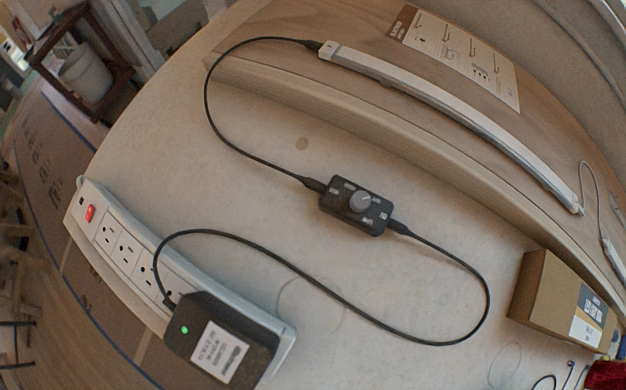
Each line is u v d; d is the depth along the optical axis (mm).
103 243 175
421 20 264
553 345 158
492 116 213
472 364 170
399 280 202
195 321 128
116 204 204
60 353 728
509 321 181
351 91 216
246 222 219
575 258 163
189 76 277
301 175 232
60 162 1152
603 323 115
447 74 229
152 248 175
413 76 209
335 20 256
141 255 173
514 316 170
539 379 144
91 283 912
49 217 1022
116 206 199
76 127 1241
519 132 208
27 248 938
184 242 213
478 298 192
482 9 238
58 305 843
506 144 188
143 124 256
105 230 179
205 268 206
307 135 245
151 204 224
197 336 125
